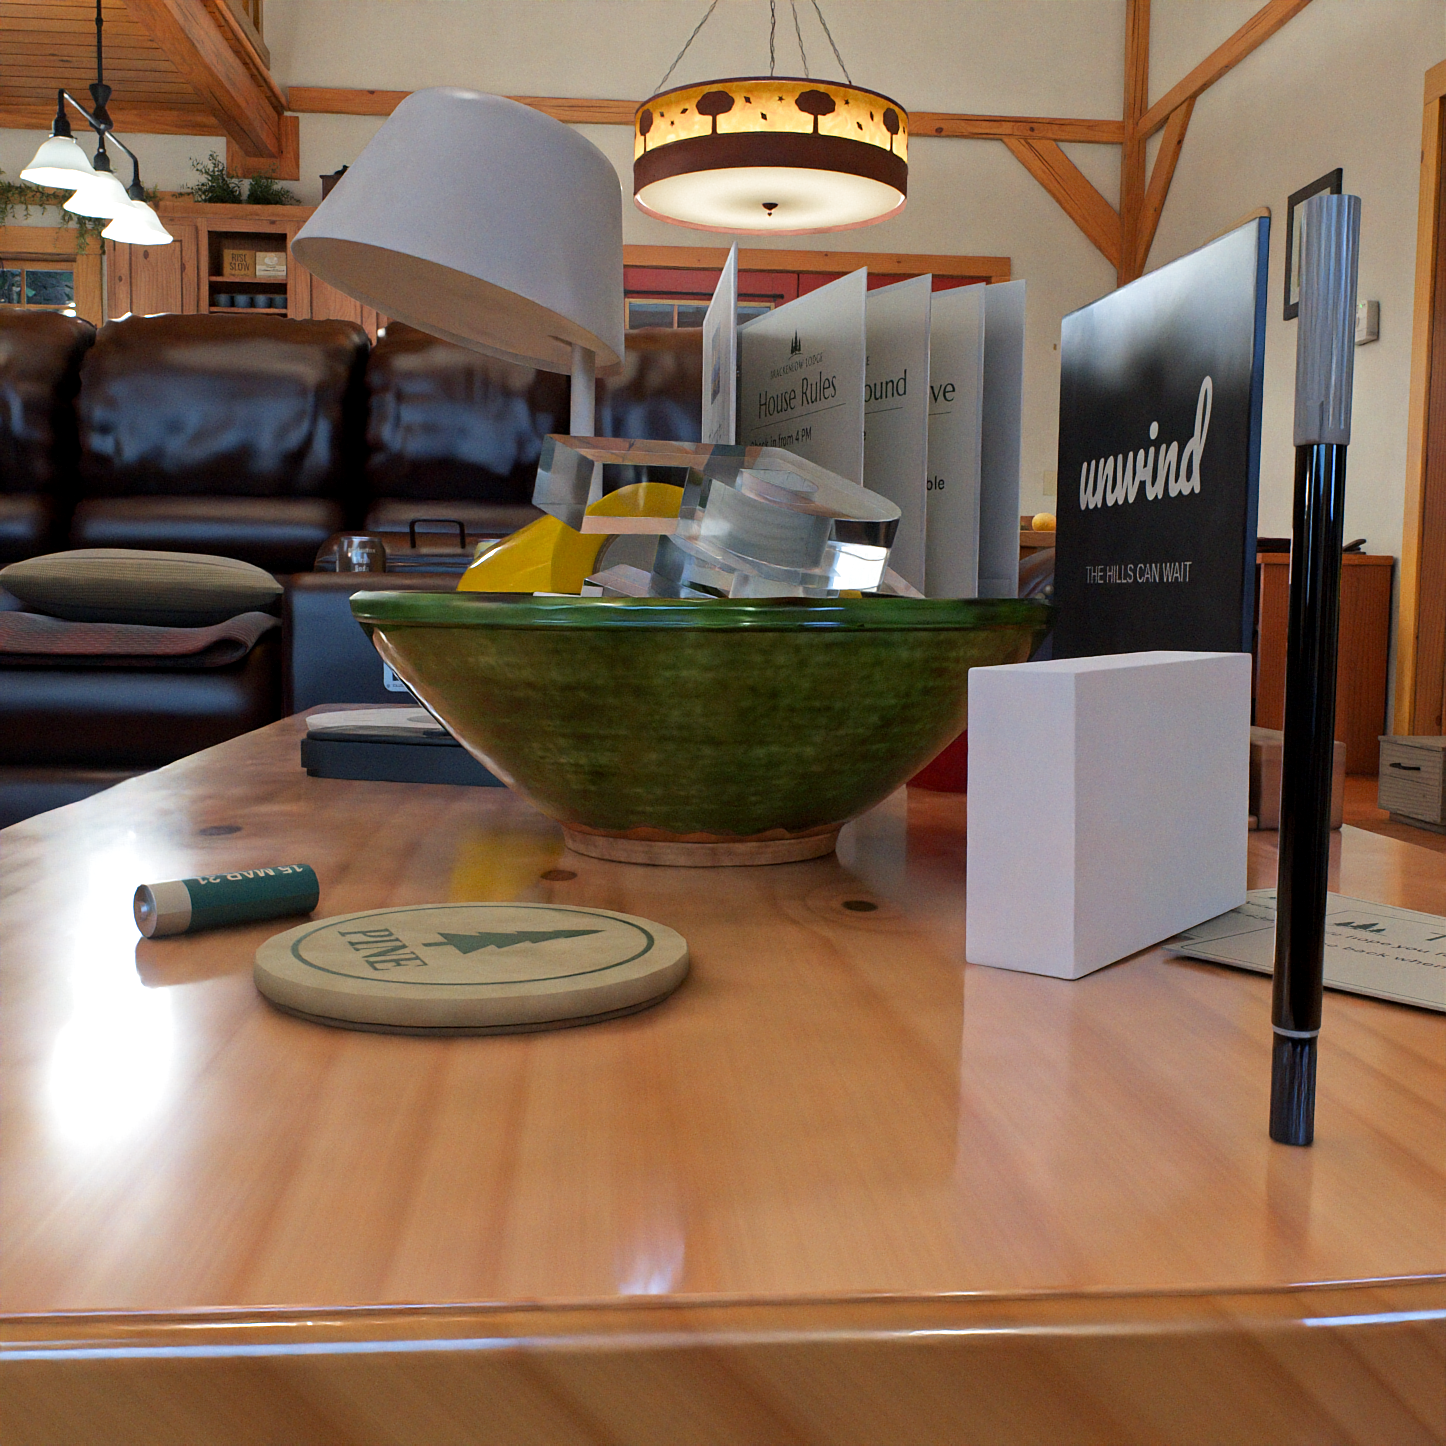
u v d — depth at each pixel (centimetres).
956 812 67.6
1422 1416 21.3
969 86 729.4
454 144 83.2
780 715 47.5
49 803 201.7
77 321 279.0
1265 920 45.1
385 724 88.0
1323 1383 21.0
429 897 47.2
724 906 46.5
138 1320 20.0
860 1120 27.6
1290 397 574.9
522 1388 20.0
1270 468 591.7
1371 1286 21.5
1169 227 698.9
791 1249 22.1
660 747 48.2
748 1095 28.9
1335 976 37.8
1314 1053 26.5
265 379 265.6
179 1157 25.4
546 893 48.1
